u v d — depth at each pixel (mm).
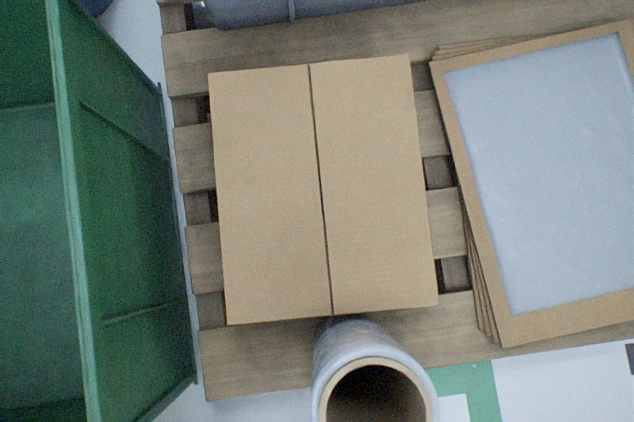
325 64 683
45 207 960
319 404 438
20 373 929
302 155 671
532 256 800
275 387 805
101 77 687
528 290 795
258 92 681
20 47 753
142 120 841
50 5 564
